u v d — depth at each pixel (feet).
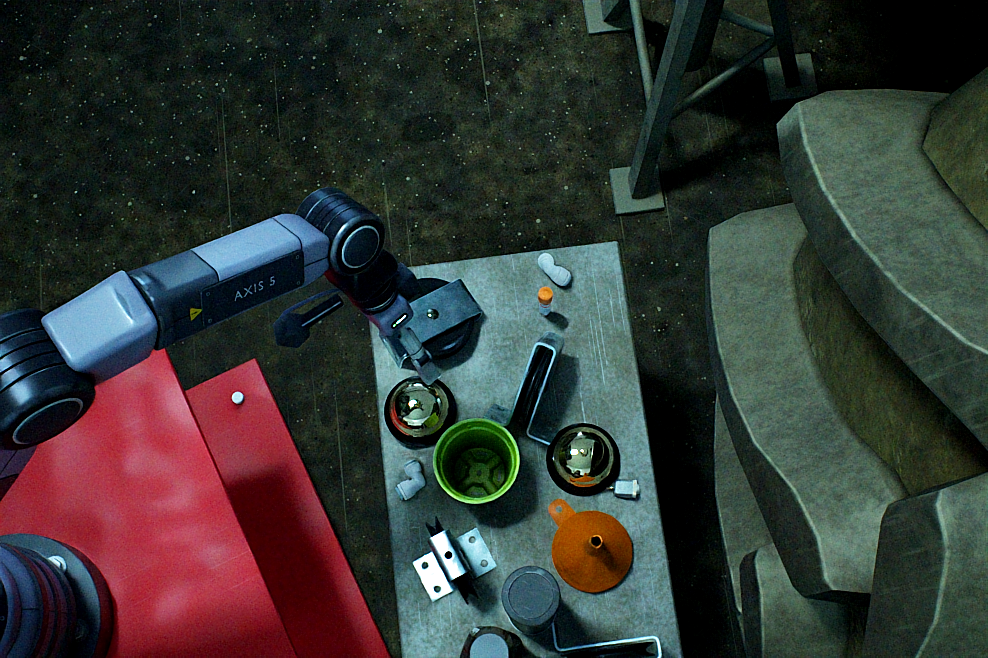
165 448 4.969
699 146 6.864
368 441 6.482
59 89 7.086
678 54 5.784
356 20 7.142
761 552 3.307
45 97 7.075
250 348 6.638
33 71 7.122
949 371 2.446
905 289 2.583
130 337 3.036
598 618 4.607
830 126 3.044
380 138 6.940
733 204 6.767
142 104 7.044
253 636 4.761
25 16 7.219
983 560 2.444
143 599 4.812
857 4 7.065
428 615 4.630
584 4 7.086
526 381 4.528
